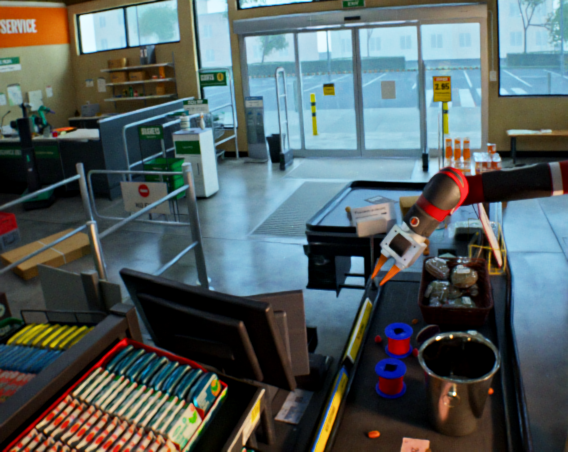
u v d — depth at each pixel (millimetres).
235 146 8341
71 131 6764
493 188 1220
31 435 573
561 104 6864
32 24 7950
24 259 3333
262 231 4945
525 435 1081
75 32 8909
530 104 6993
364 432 1187
